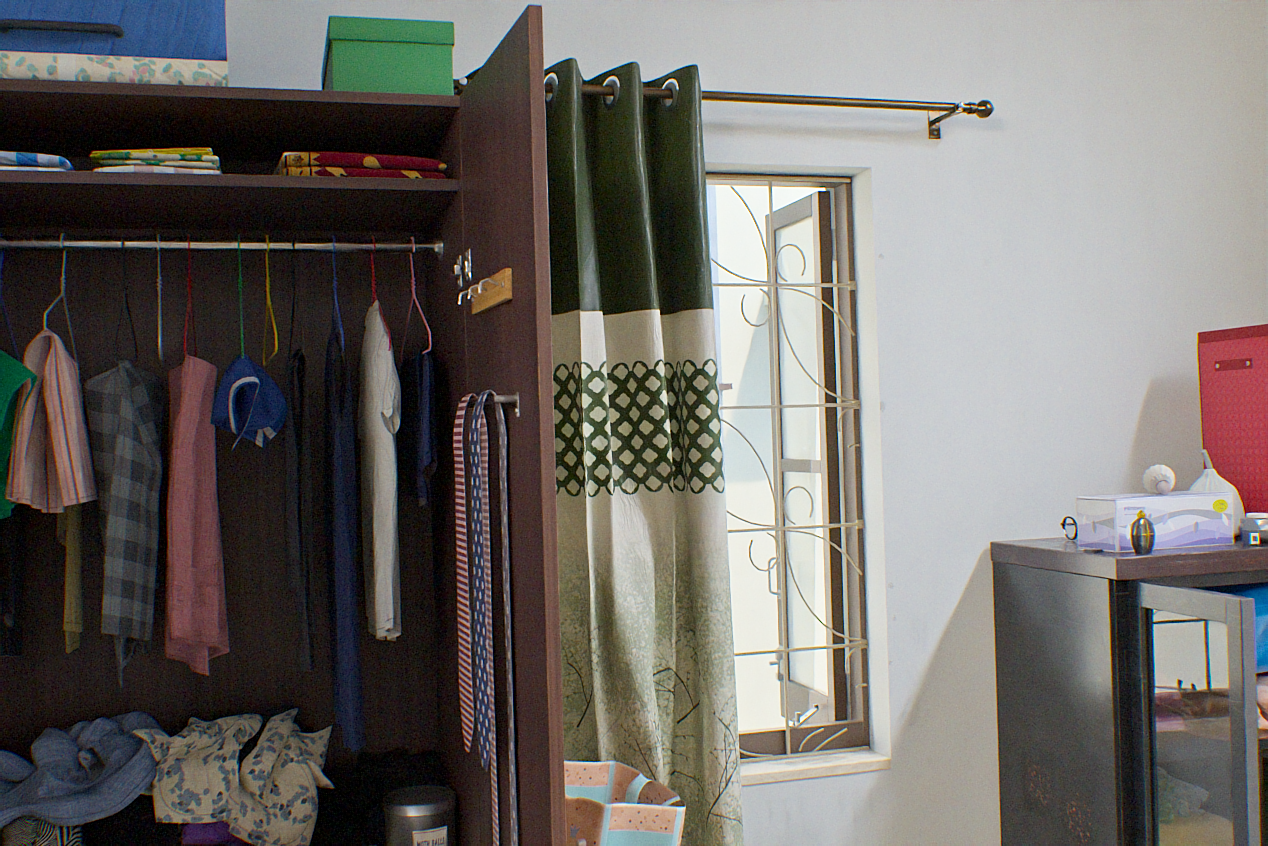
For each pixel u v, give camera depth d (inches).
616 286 98.30
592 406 96.11
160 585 90.65
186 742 82.41
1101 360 113.08
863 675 110.02
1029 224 111.42
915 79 108.75
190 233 91.79
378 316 84.18
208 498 80.66
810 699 117.16
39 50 75.64
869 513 109.29
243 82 93.73
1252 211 117.97
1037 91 111.99
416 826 83.49
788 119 105.46
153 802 80.85
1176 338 115.30
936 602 108.05
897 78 108.28
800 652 120.50
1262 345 103.33
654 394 96.11
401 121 82.68
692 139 96.73
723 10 104.14
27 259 88.78
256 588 92.43
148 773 80.83
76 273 89.64
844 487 112.33
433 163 80.91
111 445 76.78
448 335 85.89
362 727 80.34
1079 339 112.51
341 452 80.77
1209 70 117.06
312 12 95.21
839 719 112.23
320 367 94.05
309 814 81.69
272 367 93.12
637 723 94.32
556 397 98.16
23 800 76.89
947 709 108.10
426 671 95.60
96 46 76.54
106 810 77.97
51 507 77.73
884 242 107.56
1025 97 111.64
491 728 66.75
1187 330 115.65
